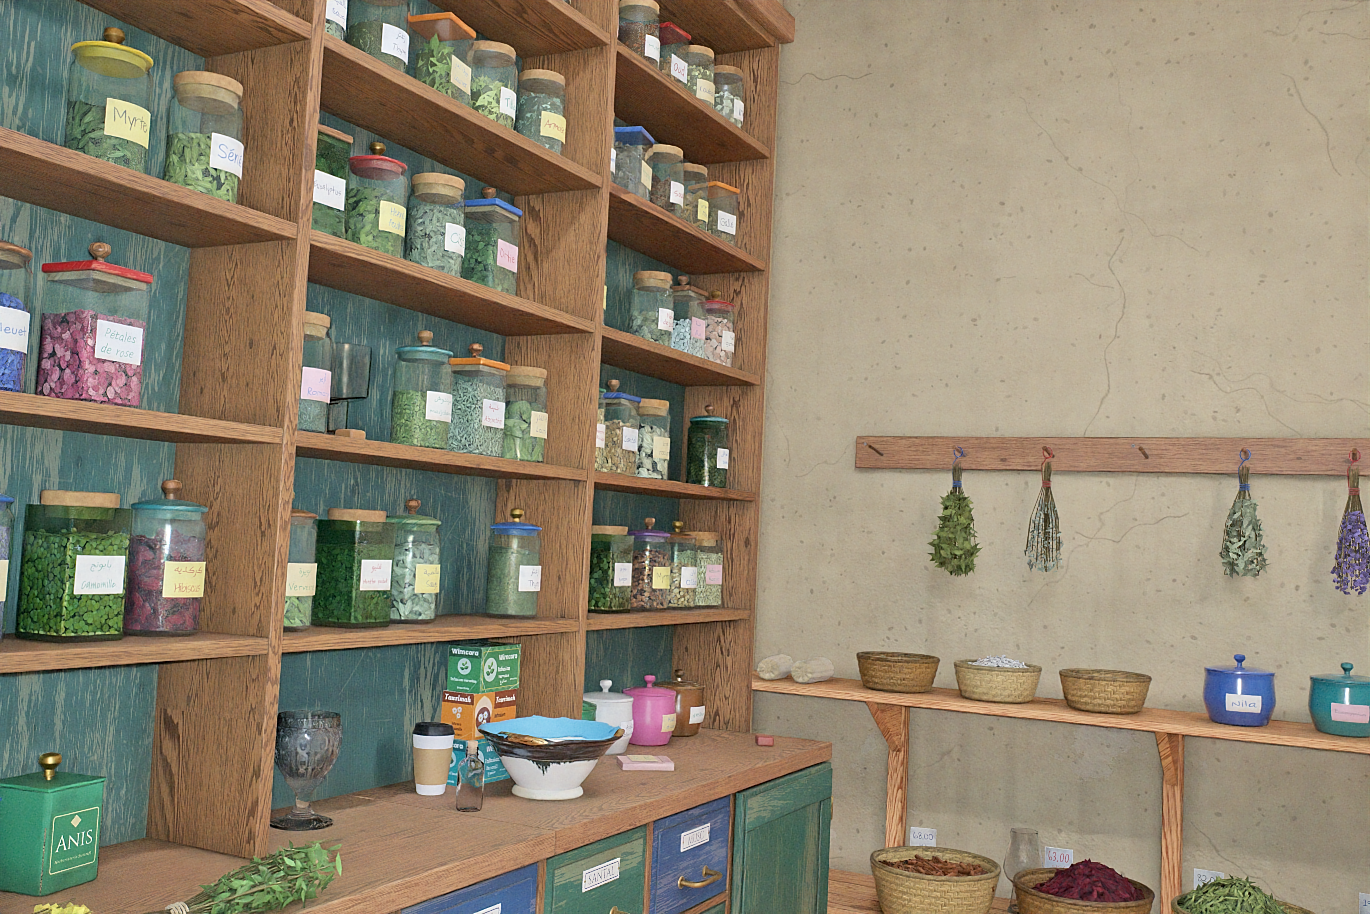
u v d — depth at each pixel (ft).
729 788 7.574
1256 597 9.263
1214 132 9.672
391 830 5.787
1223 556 9.388
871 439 10.646
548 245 7.637
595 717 7.732
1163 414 9.665
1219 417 9.483
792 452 11.034
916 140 10.760
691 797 7.142
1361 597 8.956
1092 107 10.109
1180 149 9.775
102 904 4.485
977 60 10.576
